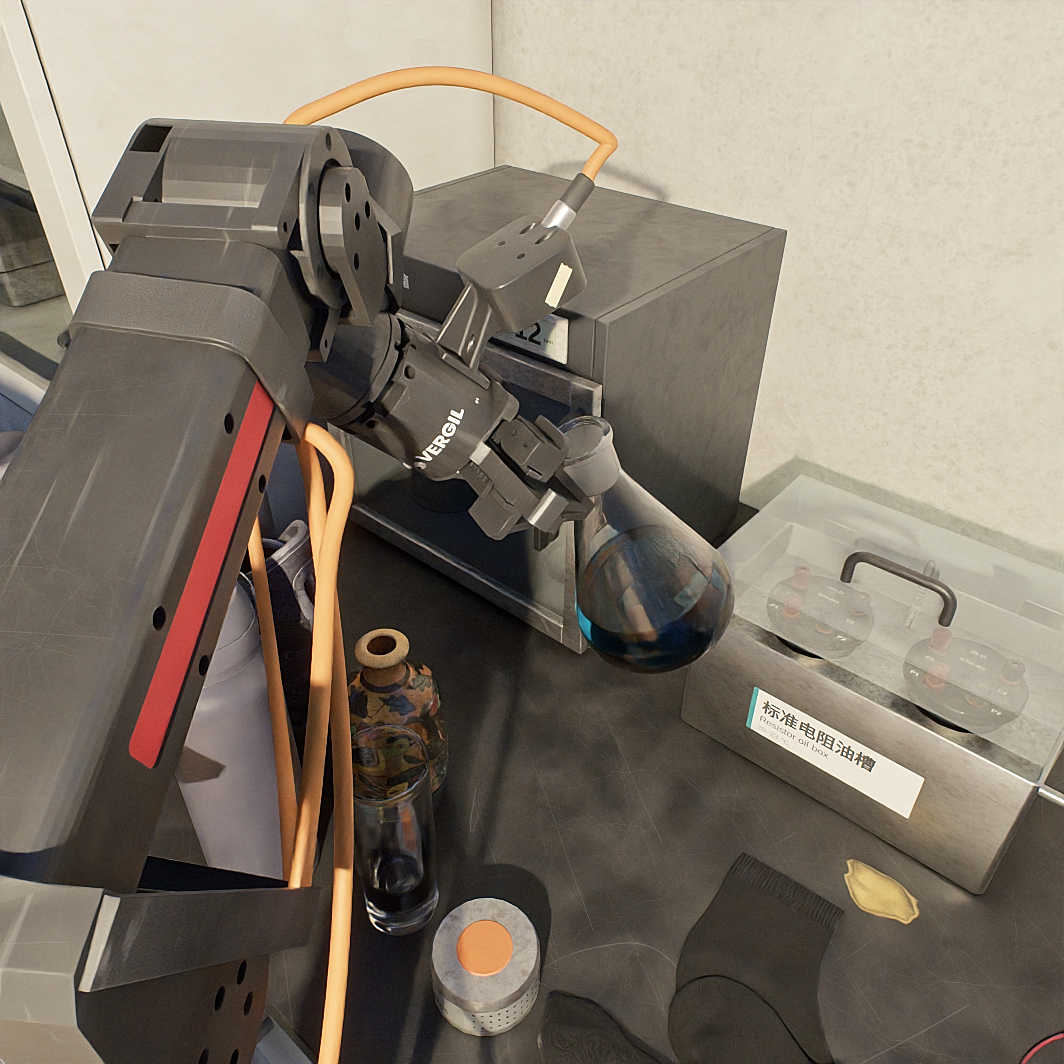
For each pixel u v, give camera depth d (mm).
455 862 648
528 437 409
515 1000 538
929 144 734
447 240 763
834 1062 544
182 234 270
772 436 960
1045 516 810
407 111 912
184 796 561
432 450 406
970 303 768
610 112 912
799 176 814
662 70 855
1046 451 783
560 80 934
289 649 618
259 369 259
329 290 308
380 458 978
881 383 852
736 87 816
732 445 887
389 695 600
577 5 883
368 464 967
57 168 685
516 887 633
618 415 686
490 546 921
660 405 733
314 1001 570
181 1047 210
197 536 232
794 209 831
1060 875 646
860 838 667
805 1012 564
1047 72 663
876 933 609
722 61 814
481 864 647
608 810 685
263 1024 788
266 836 577
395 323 383
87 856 193
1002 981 585
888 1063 544
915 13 700
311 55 807
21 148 697
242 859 582
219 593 247
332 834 667
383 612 867
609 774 712
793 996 570
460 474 448
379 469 983
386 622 856
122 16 679
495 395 419
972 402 805
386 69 874
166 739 224
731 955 590
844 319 847
